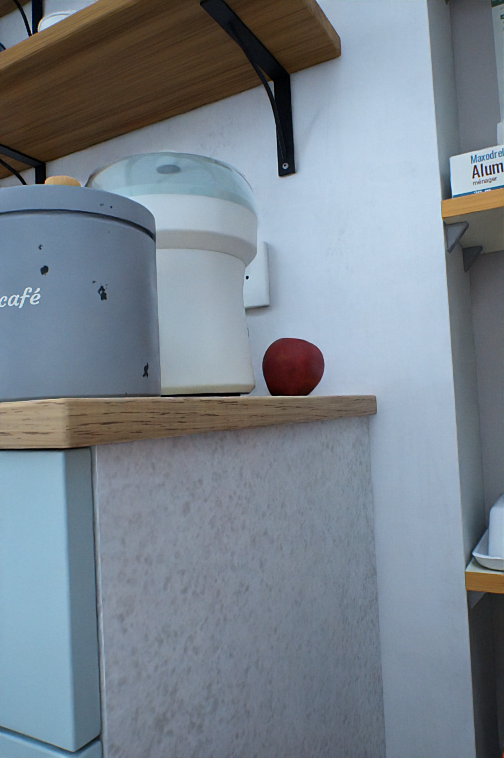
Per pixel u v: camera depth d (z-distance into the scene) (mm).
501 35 757
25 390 302
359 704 569
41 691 265
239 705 374
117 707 278
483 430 761
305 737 457
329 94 686
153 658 303
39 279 305
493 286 758
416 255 631
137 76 697
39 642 266
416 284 630
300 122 704
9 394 303
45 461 267
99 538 275
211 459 365
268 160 725
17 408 261
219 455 373
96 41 627
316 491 509
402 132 641
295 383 581
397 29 646
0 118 778
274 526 434
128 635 288
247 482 403
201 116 777
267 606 417
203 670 342
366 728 583
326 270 683
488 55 766
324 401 508
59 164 911
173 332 471
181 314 474
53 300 305
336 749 511
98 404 264
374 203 656
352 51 672
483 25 770
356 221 666
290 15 600
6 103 742
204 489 356
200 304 481
